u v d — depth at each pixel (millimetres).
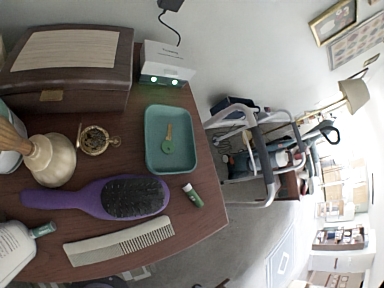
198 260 982
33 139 103
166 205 212
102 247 143
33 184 123
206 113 1028
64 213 137
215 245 1103
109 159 193
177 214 215
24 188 113
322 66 554
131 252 162
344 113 3186
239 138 1679
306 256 2053
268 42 380
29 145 84
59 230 124
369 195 1918
